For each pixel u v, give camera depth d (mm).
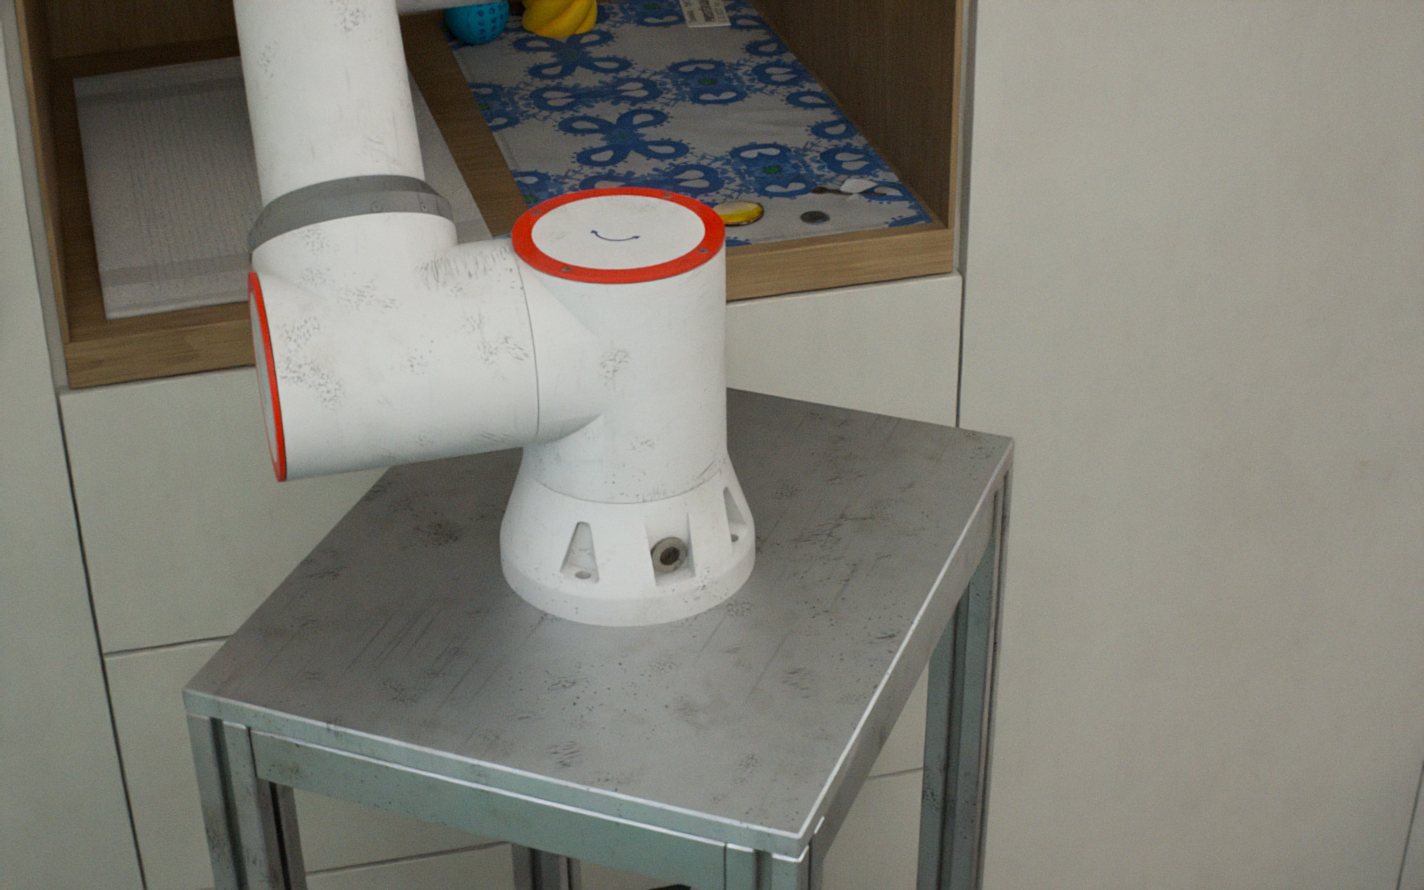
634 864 1254
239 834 1365
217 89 2136
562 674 1324
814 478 1500
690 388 1321
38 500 1778
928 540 1437
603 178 1959
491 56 2199
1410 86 1917
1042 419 1983
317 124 1295
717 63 2177
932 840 1677
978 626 1574
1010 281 1909
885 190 1933
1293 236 1960
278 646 1348
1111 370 1977
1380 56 1896
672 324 1294
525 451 1371
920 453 1525
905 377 1927
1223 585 2126
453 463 1520
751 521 1414
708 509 1365
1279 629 2171
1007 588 2061
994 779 2167
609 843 1253
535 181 1956
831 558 1422
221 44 2245
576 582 1357
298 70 1302
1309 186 1939
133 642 1861
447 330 1271
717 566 1372
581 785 1239
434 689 1312
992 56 1806
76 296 1790
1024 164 1859
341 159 1292
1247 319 1989
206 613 1865
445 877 2058
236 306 1771
